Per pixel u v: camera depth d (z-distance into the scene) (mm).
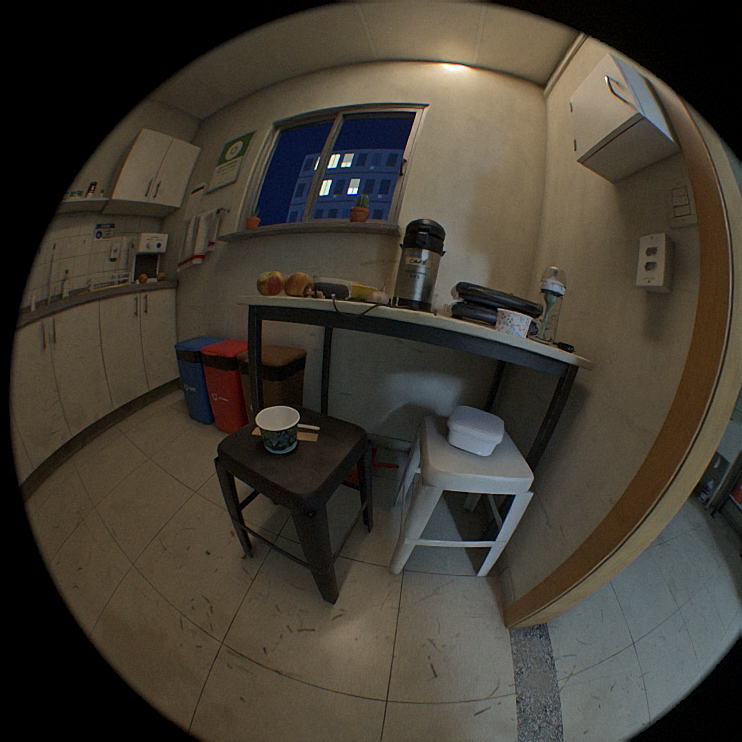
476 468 504
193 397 953
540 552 486
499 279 909
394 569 601
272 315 482
